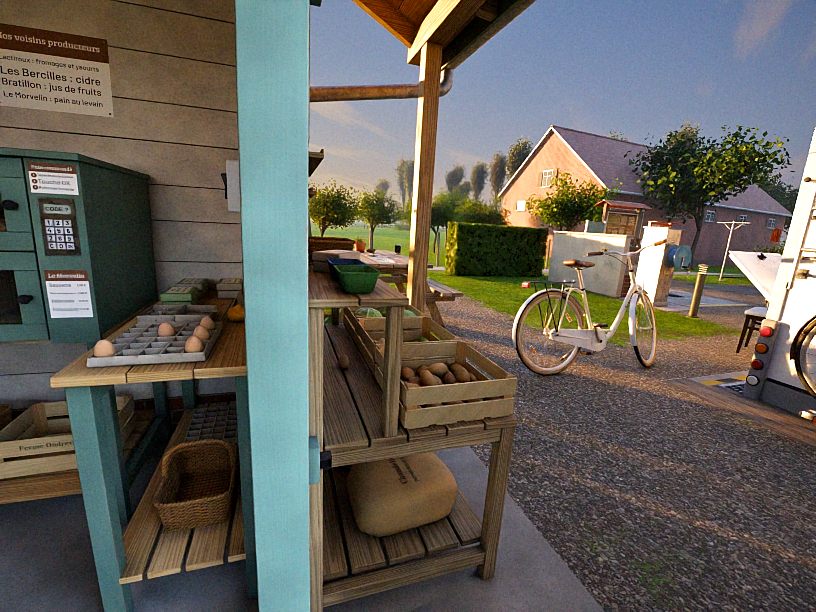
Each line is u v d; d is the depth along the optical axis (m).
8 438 1.340
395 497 1.194
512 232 8.796
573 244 7.917
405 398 0.987
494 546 1.191
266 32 0.567
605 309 5.798
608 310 5.735
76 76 1.460
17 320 1.273
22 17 1.369
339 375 1.333
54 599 1.057
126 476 1.341
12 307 1.352
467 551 1.192
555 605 1.140
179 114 1.603
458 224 8.277
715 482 1.772
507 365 3.172
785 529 1.491
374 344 1.320
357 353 1.567
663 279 6.232
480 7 1.558
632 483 1.738
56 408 1.537
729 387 2.984
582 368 3.201
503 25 1.711
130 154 1.579
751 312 3.775
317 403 0.882
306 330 0.693
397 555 1.137
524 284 2.870
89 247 1.114
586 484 1.716
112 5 1.448
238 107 0.578
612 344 3.956
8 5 1.349
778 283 2.639
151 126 1.580
